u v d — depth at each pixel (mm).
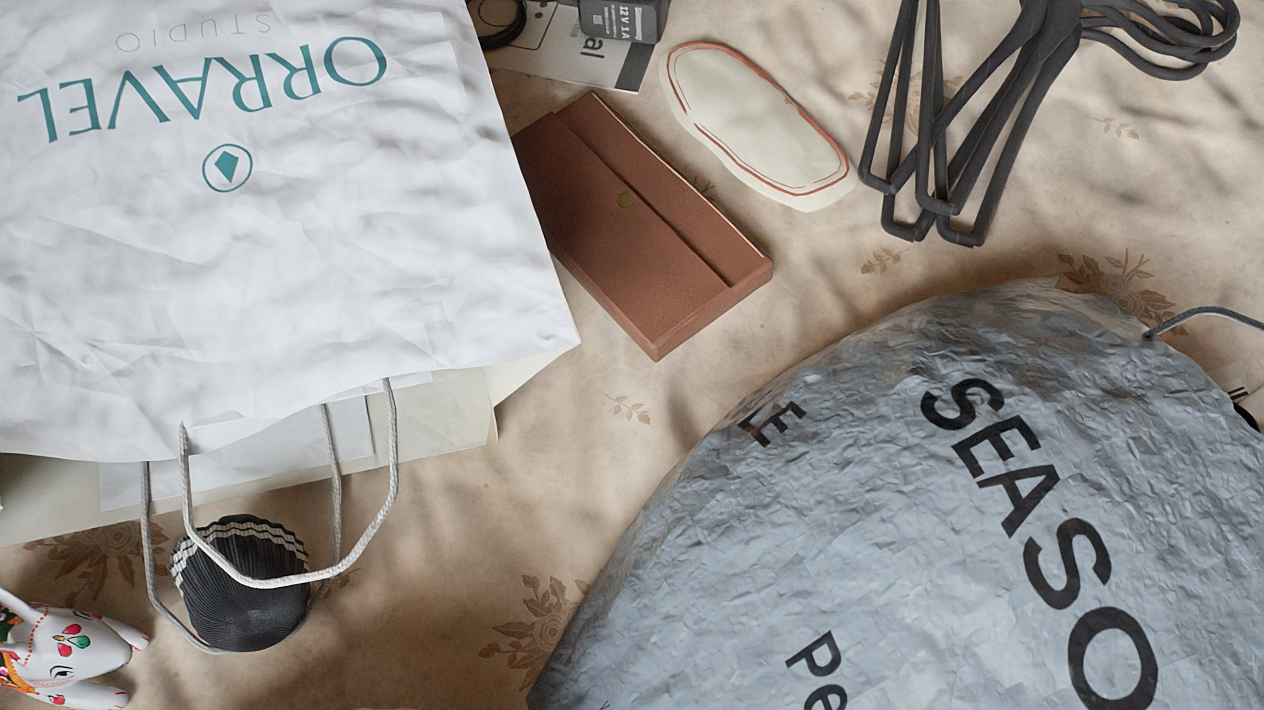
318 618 587
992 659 452
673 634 512
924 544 461
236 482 609
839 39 782
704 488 539
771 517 504
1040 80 735
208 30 601
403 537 608
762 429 545
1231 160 712
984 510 459
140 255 562
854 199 710
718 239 675
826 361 561
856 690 465
